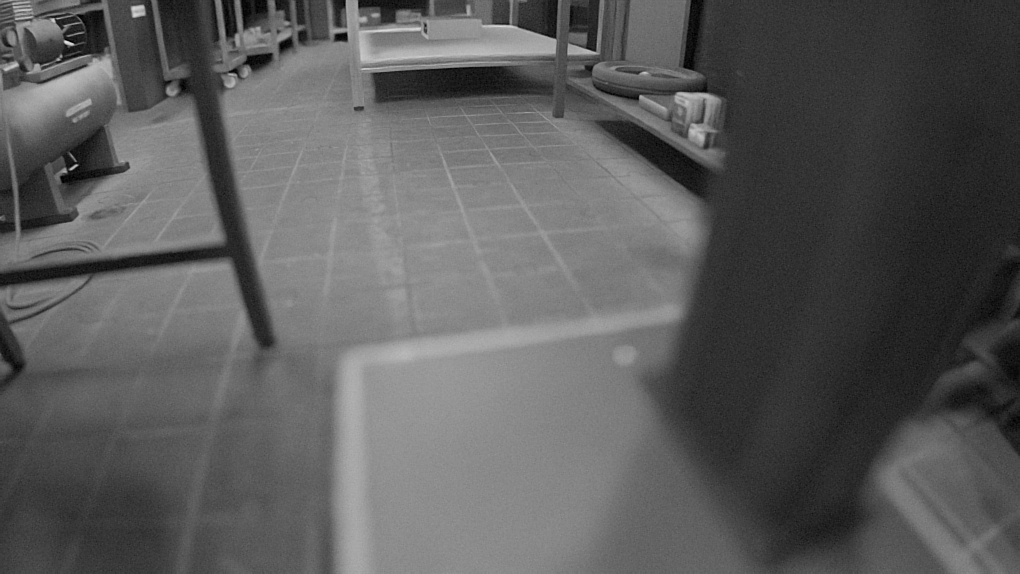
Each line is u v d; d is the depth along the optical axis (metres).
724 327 0.339
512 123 2.099
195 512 0.551
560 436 0.405
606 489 0.361
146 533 0.511
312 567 0.514
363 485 0.354
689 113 1.356
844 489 0.283
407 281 1.044
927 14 0.160
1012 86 0.146
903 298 0.206
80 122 1.317
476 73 3.145
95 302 0.920
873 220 0.208
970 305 0.213
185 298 0.953
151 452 0.620
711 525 0.332
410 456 0.381
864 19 0.192
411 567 0.301
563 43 2.030
